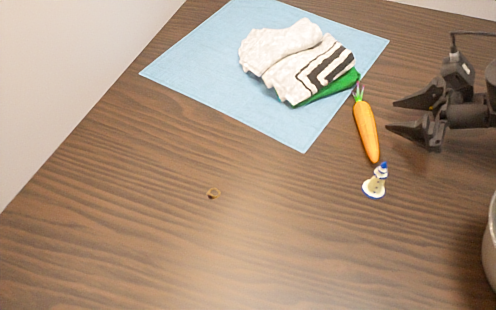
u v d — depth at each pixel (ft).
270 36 2.705
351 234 2.037
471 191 2.206
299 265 1.933
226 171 2.277
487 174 2.278
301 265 1.933
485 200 2.170
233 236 2.025
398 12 3.292
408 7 3.339
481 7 3.183
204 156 2.343
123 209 2.117
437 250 1.987
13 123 2.012
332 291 1.856
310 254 1.968
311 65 2.521
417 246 1.999
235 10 3.285
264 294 1.844
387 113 2.572
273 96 2.657
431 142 2.088
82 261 1.936
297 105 2.572
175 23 3.170
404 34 3.104
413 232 2.047
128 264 1.929
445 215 2.111
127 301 1.820
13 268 1.912
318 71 2.519
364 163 2.320
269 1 3.373
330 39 2.692
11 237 2.012
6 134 1.990
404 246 1.999
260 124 2.500
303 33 2.627
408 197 2.178
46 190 2.187
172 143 2.402
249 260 1.946
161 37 3.055
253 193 2.186
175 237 2.019
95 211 2.108
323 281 1.885
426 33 3.114
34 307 1.800
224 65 2.851
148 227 2.053
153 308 1.801
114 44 2.615
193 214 2.102
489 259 1.702
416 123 2.169
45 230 2.038
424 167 2.306
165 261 1.940
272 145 2.399
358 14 3.269
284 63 2.535
